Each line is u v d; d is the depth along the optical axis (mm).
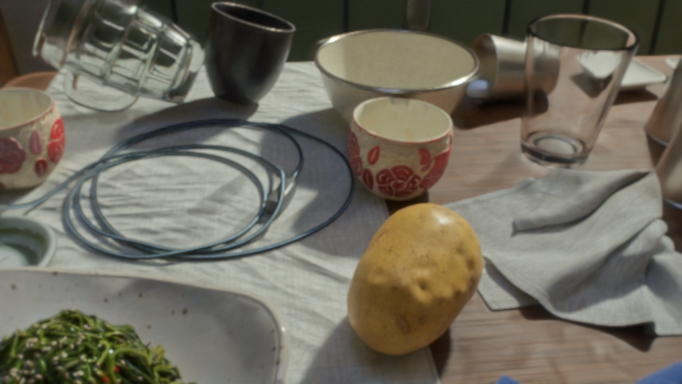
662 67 779
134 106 658
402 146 474
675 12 1169
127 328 322
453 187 539
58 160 525
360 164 496
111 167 554
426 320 344
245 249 461
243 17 665
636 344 391
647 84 699
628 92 714
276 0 1080
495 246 467
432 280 348
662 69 774
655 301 421
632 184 498
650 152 597
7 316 353
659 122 612
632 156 590
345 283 432
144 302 372
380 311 342
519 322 405
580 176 519
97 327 300
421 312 341
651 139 619
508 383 360
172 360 347
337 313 407
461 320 406
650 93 712
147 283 377
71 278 375
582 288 429
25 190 521
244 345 334
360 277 357
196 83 710
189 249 448
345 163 564
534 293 412
